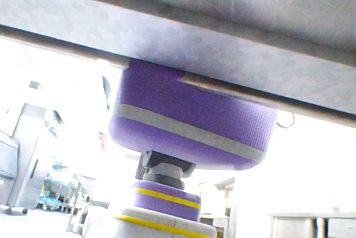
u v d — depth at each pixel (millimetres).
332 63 324
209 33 325
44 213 5105
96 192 2562
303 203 2691
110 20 345
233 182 4876
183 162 586
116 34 370
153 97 434
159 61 408
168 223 460
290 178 2749
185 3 317
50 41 443
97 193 2560
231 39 326
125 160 2665
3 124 3418
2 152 3177
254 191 2684
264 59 347
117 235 444
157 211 498
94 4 324
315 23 300
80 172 2629
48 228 3134
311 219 1886
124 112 438
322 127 2829
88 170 2640
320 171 2695
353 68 324
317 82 366
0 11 383
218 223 3896
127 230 441
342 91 372
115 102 454
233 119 470
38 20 382
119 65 442
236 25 325
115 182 2600
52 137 4181
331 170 2546
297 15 296
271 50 328
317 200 2636
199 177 7652
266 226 2602
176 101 443
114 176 2615
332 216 1613
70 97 5733
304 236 1887
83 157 8106
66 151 8050
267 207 2652
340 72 336
